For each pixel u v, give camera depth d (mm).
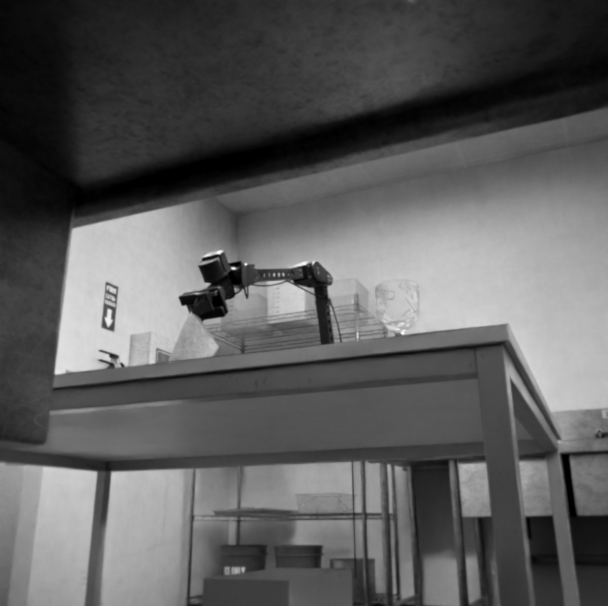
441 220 4242
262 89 490
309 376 973
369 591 3388
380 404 1326
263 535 4080
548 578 3390
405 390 1189
